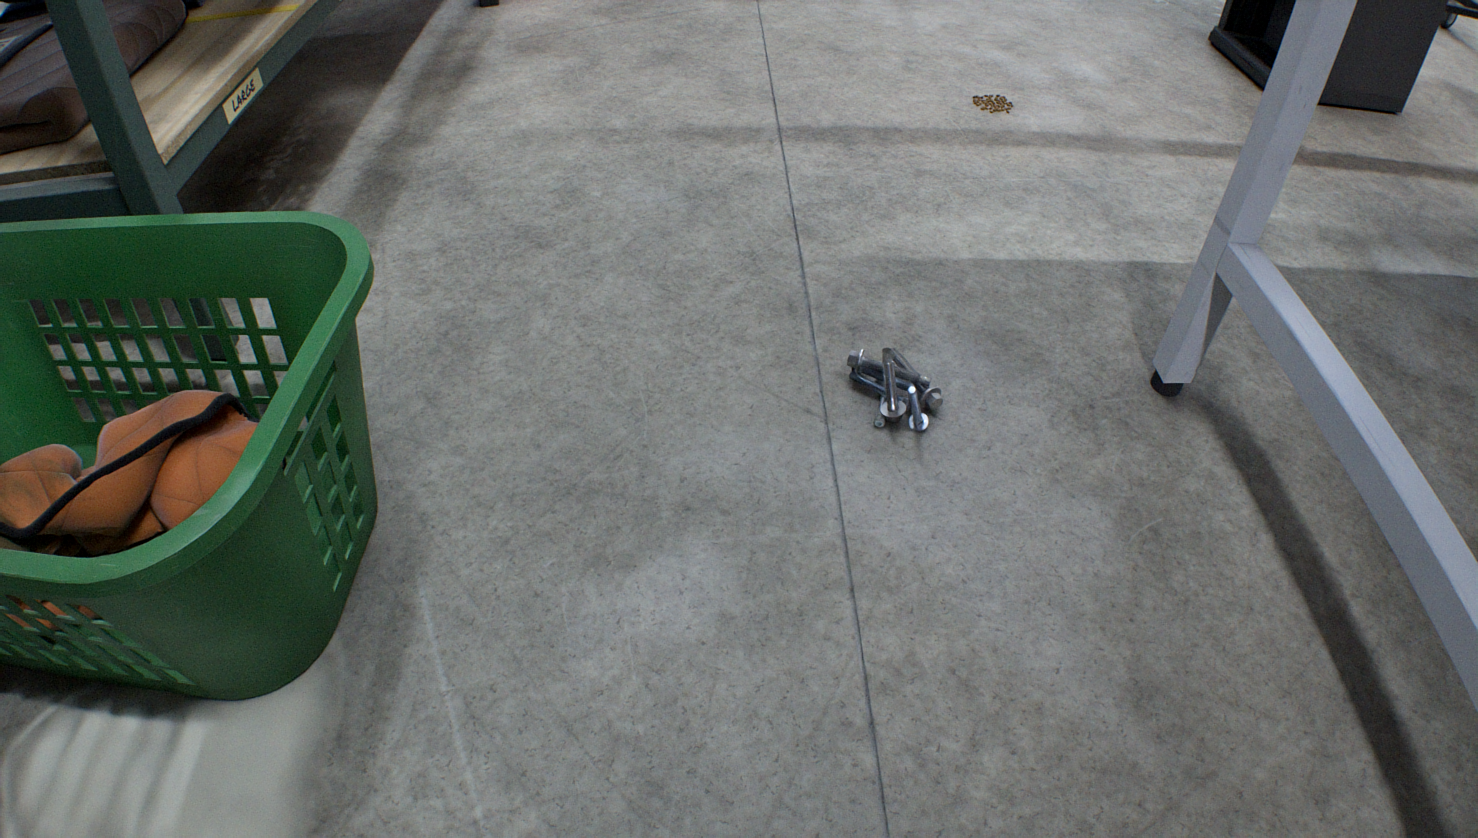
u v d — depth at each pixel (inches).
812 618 29.33
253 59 38.34
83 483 23.86
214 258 28.14
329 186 49.02
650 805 24.55
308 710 26.07
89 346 30.40
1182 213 49.27
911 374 36.34
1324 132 59.59
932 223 47.15
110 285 28.75
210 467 26.67
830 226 46.59
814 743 26.10
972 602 29.88
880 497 33.22
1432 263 47.24
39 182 50.53
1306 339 27.42
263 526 21.60
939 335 40.25
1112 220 48.23
